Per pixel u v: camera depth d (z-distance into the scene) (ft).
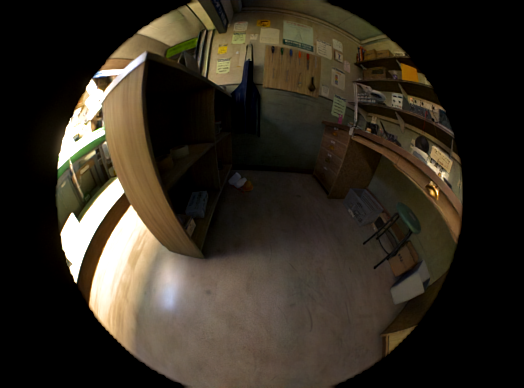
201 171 2.813
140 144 0.595
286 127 3.873
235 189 3.786
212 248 2.127
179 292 1.264
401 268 1.002
